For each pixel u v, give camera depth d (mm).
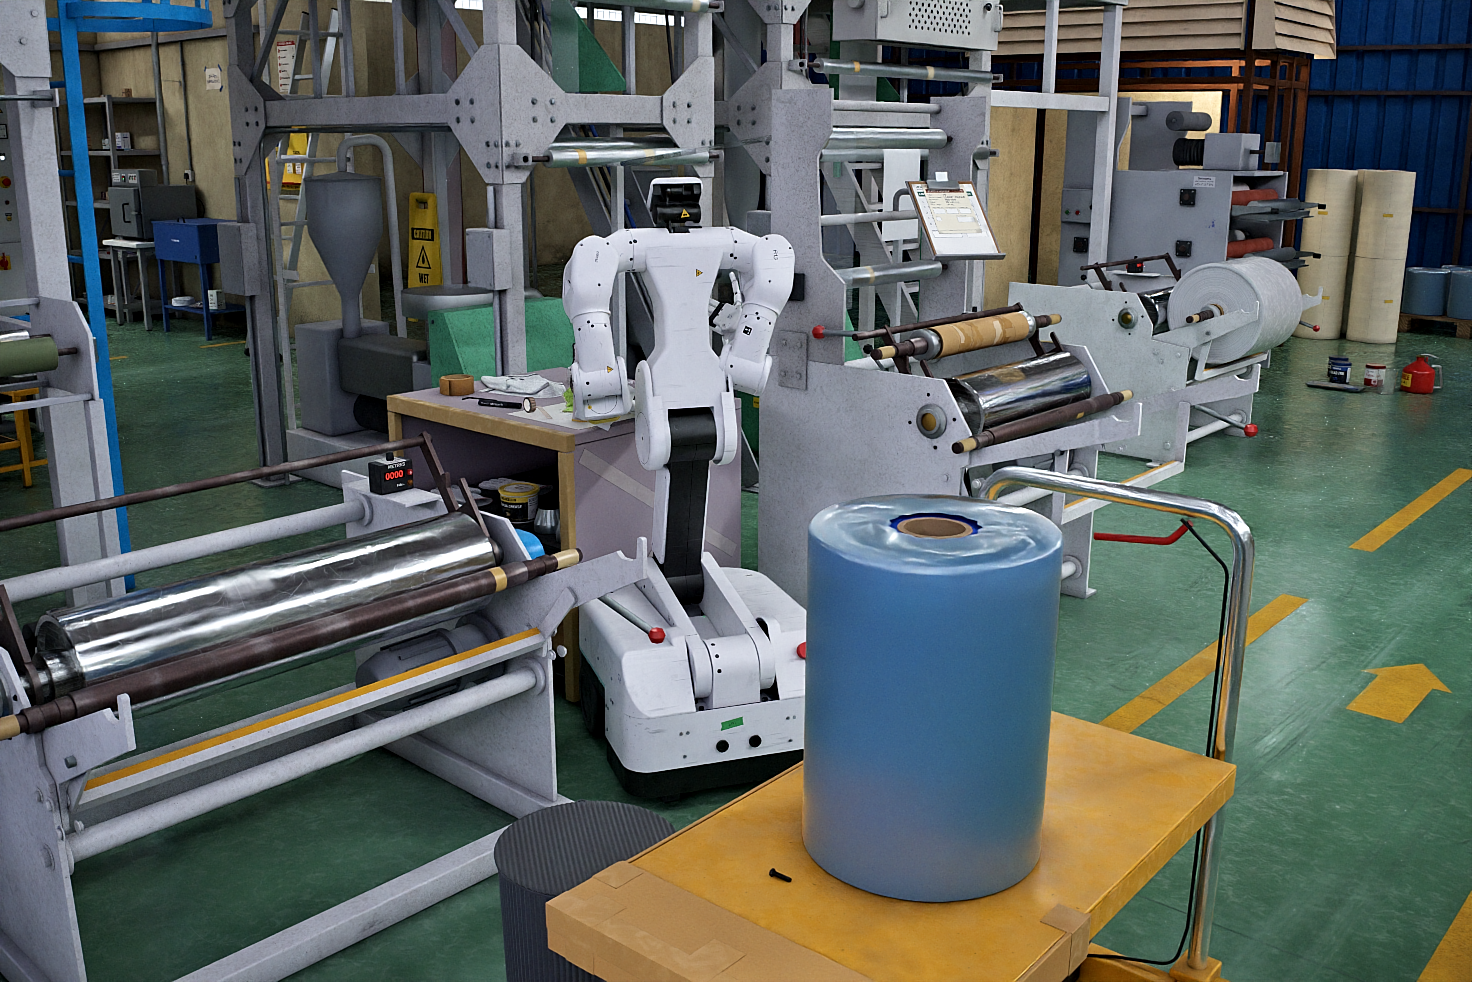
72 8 4000
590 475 3481
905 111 4332
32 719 2041
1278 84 8967
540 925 2121
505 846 2230
